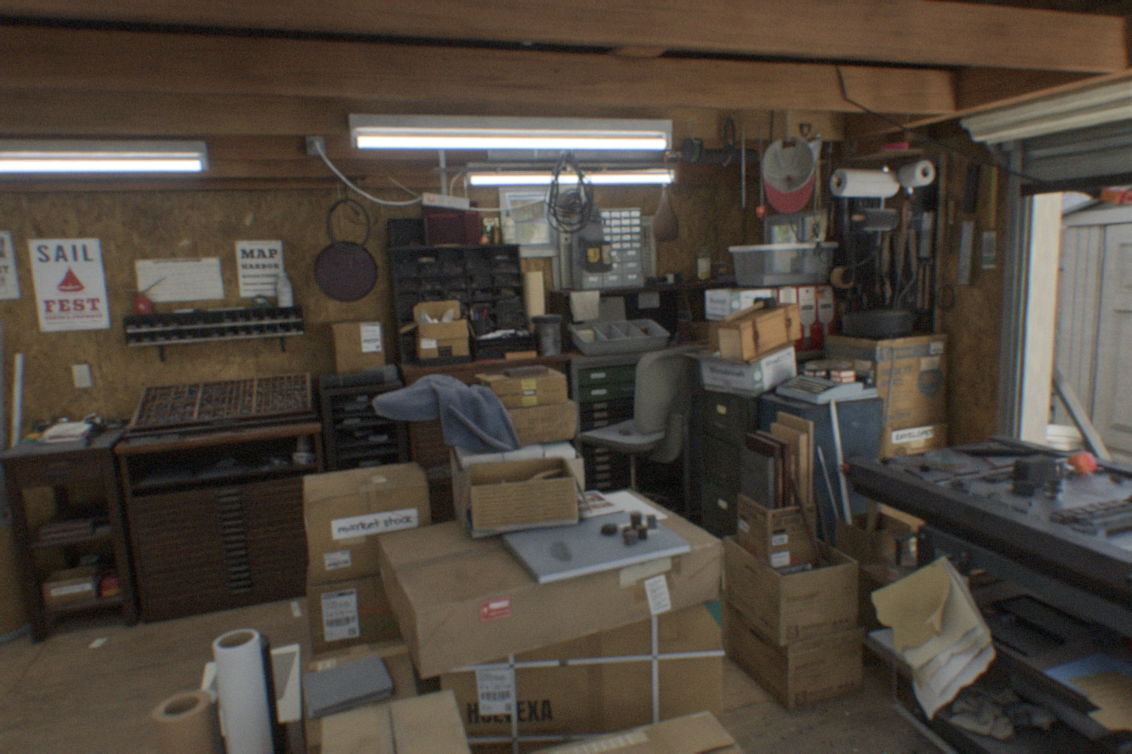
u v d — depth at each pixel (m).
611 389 4.209
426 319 3.885
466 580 1.820
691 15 1.662
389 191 4.201
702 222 4.867
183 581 3.565
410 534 2.151
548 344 4.100
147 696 2.928
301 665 2.657
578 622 1.844
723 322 3.244
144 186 3.773
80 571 3.596
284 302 4.028
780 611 2.579
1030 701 2.421
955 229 3.338
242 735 1.766
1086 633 2.175
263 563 3.674
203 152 2.941
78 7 1.292
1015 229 2.981
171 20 1.353
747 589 2.791
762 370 3.288
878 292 3.770
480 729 2.090
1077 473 2.429
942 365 3.409
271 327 4.064
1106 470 2.457
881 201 3.650
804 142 2.466
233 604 3.656
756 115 3.097
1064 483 2.369
